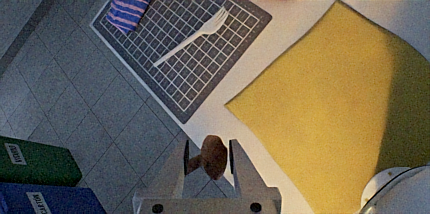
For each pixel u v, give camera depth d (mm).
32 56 2512
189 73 676
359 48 532
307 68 564
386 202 302
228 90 627
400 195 232
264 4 635
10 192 1424
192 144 1673
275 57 598
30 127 2317
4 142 1666
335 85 536
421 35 495
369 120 500
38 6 2493
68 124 2141
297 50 580
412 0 513
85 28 2295
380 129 490
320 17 576
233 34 648
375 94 505
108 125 1974
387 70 505
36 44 2525
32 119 2328
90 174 1948
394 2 524
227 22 662
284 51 591
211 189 1565
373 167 482
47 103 2293
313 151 527
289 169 537
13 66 2601
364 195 470
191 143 1677
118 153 1886
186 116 654
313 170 520
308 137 536
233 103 614
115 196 1822
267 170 555
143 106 1883
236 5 662
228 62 639
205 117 636
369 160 487
